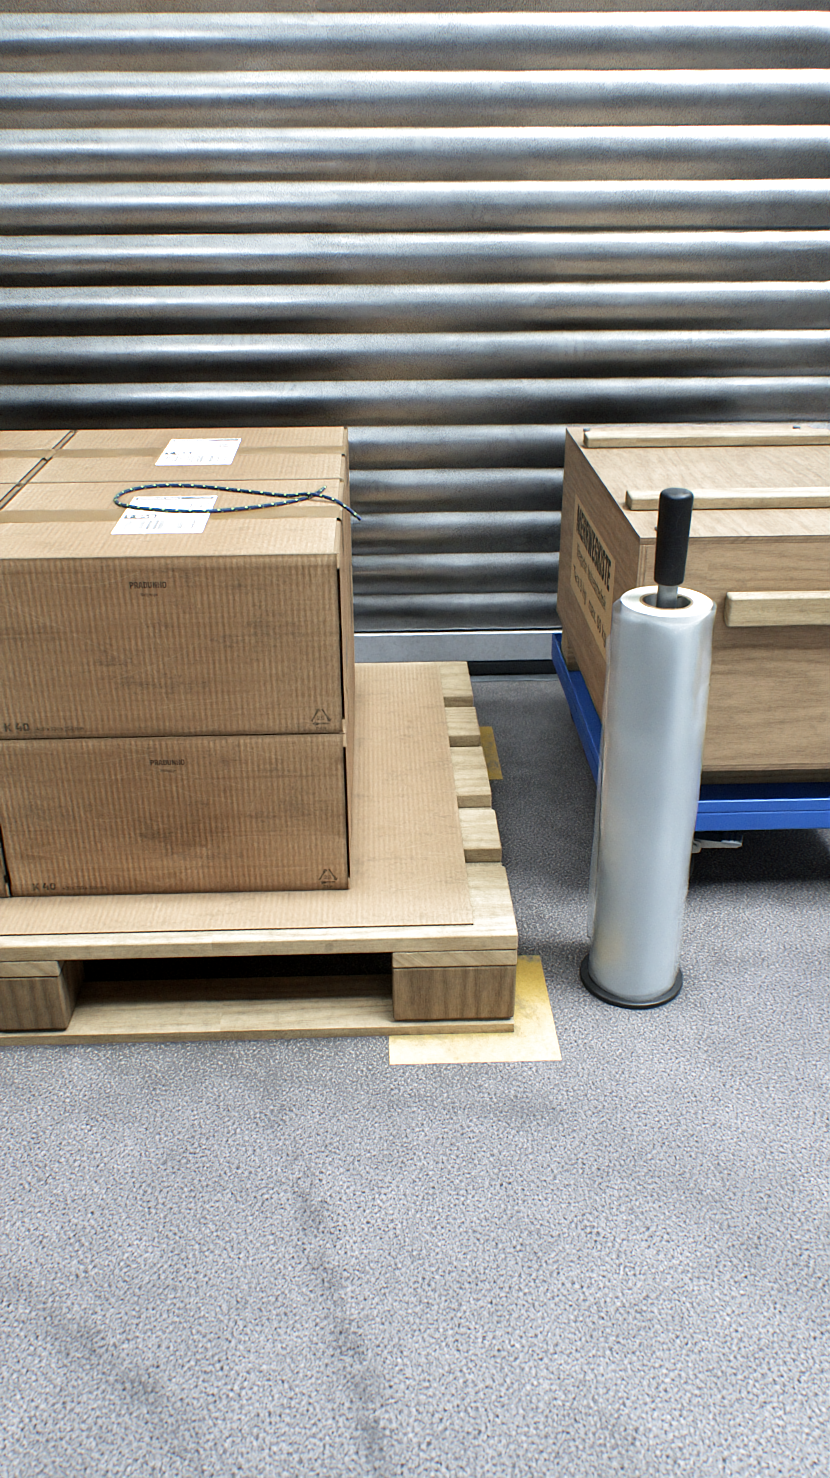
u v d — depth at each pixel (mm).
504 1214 1194
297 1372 1043
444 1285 1121
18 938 1369
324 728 1349
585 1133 1291
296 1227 1181
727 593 1454
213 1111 1323
